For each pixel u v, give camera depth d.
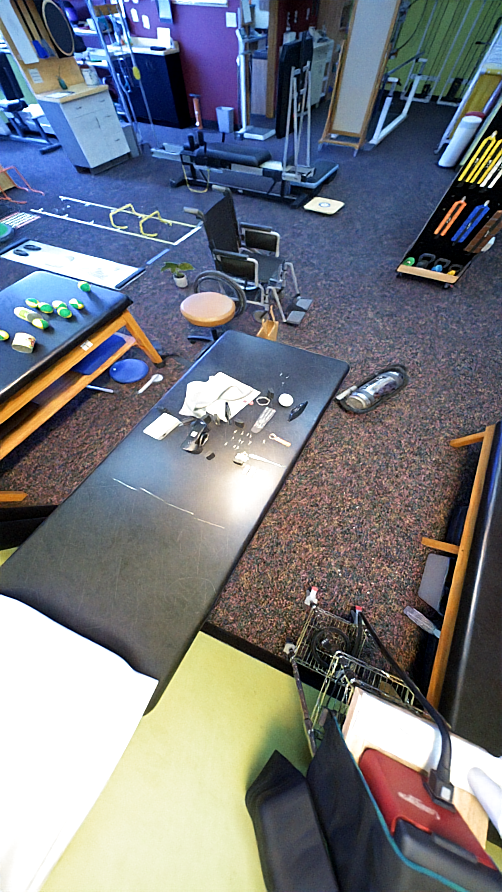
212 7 3.630
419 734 0.610
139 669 0.708
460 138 3.757
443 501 1.644
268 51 4.418
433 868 0.422
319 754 0.638
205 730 0.772
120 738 0.614
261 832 0.509
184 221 3.241
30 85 3.054
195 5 3.666
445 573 1.291
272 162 3.231
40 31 2.910
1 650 0.614
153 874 0.470
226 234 1.906
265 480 0.961
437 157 4.322
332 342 2.288
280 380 1.181
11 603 0.739
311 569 1.457
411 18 5.049
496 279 2.751
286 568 1.458
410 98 4.948
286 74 2.327
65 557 0.833
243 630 1.324
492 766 0.587
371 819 0.480
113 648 0.728
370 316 2.454
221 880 0.494
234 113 4.577
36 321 1.260
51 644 0.667
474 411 1.966
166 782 0.611
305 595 1.373
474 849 0.460
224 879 0.497
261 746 0.791
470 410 1.969
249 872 0.519
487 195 1.974
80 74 3.356
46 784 0.465
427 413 1.952
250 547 1.506
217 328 1.778
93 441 1.811
